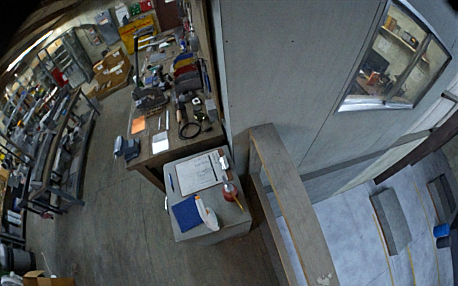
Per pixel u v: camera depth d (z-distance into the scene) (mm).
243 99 683
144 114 1194
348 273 4317
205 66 778
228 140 1131
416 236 4549
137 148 1045
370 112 1028
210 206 904
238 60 492
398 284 3957
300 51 496
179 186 940
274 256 1362
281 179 773
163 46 1749
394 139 1849
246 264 1618
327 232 4809
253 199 1606
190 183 946
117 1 1693
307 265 638
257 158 1153
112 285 1458
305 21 367
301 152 1370
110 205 1818
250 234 1725
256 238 1710
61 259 1478
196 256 1641
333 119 1018
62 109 1496
